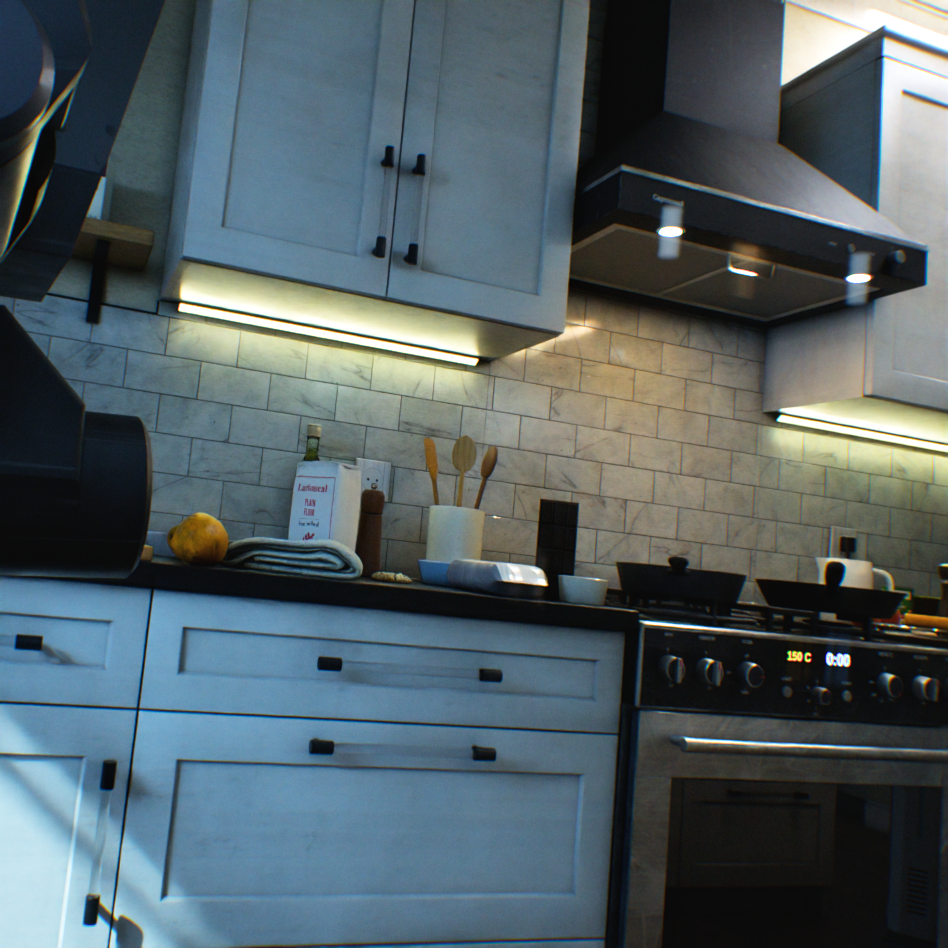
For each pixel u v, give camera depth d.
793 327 2.417
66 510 0.621
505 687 1.530
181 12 2.066
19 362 0.606
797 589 1.841
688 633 1.612
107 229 1.780
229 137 1.715
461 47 1.893
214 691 1.372
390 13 1.840
